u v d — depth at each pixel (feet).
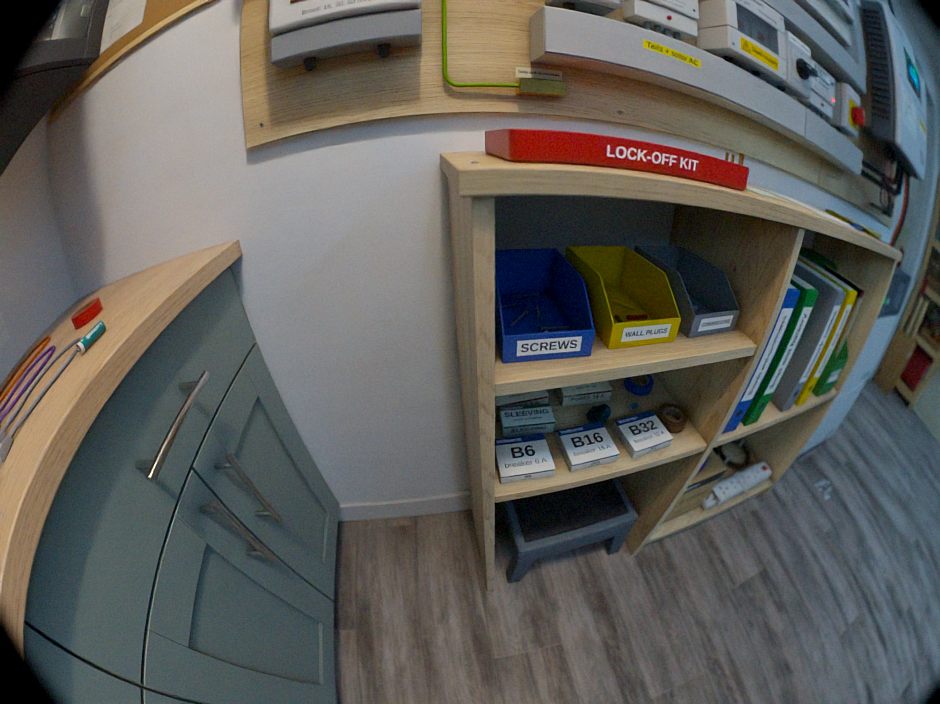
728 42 0.942
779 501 2.913
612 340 1.311
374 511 3.015
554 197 1.703
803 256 2.011
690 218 1.708
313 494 2.375
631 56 1.058
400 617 2.322
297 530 1.948
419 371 2.202
